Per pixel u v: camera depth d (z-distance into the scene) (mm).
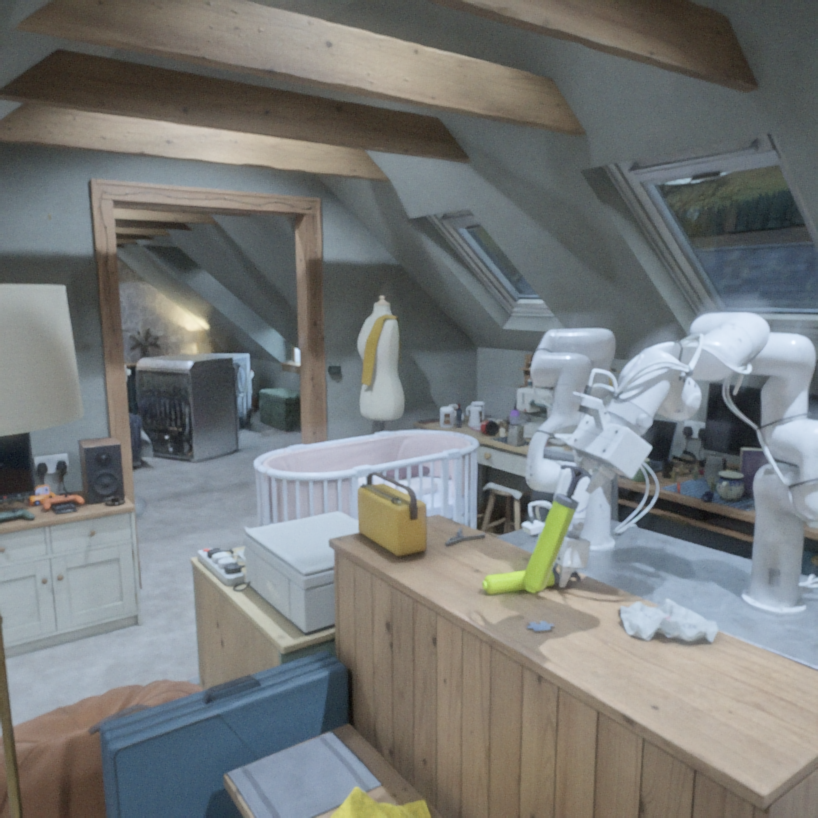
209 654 2456
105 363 3509
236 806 1697
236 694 1708
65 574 3117
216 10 1773
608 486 1849
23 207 3236
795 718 1070
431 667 1554
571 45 2286
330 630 1981
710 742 1013
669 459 3305
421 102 2161
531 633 1343
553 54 2359
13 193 3206
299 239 4123
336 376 4310
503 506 4849
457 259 4157
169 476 6131
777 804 933
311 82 1960
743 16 1893
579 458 1172
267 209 3891
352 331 4332
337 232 4181
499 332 4514
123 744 1520
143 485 5841
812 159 2152
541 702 1267
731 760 974
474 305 4376
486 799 1434
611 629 1358
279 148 3279
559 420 1607
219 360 6761
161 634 3257
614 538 1952
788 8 1810
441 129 3001
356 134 2772
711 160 2539
